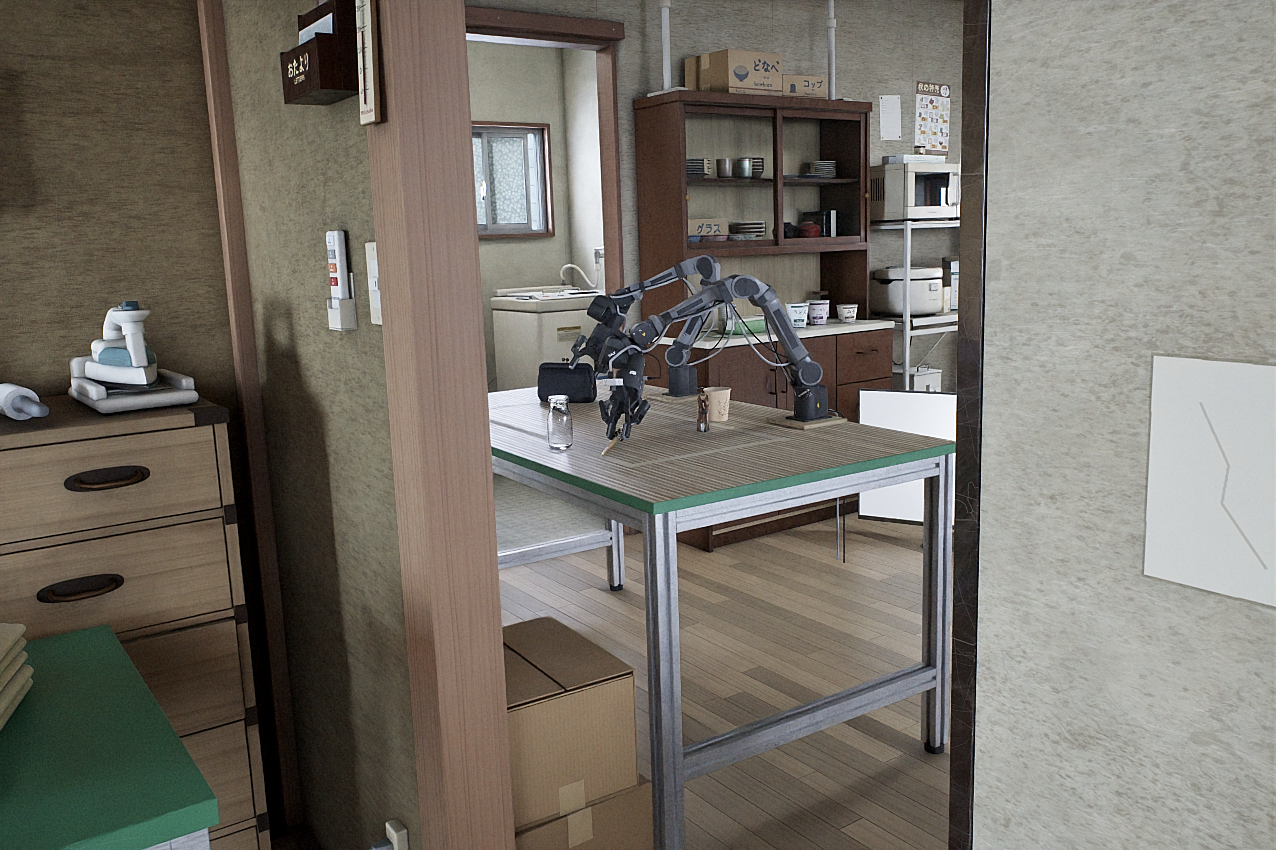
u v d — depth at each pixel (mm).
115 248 1976
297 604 2104
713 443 2454
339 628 1889
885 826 2197
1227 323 529
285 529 2107
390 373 1420
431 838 1521
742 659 3085
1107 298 581
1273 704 535
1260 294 515
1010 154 620
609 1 4049
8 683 1239
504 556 3453
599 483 2093
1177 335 551
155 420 1633
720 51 4071
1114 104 563
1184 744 577
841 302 4774
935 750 2491
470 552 1429
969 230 648
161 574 1670
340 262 1587
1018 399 637
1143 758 599
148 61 1970
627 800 1806
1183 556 563
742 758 2142
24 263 1894
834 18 4738
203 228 2062
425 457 1373
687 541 4244
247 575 2195
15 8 1839
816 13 4672
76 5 1892
